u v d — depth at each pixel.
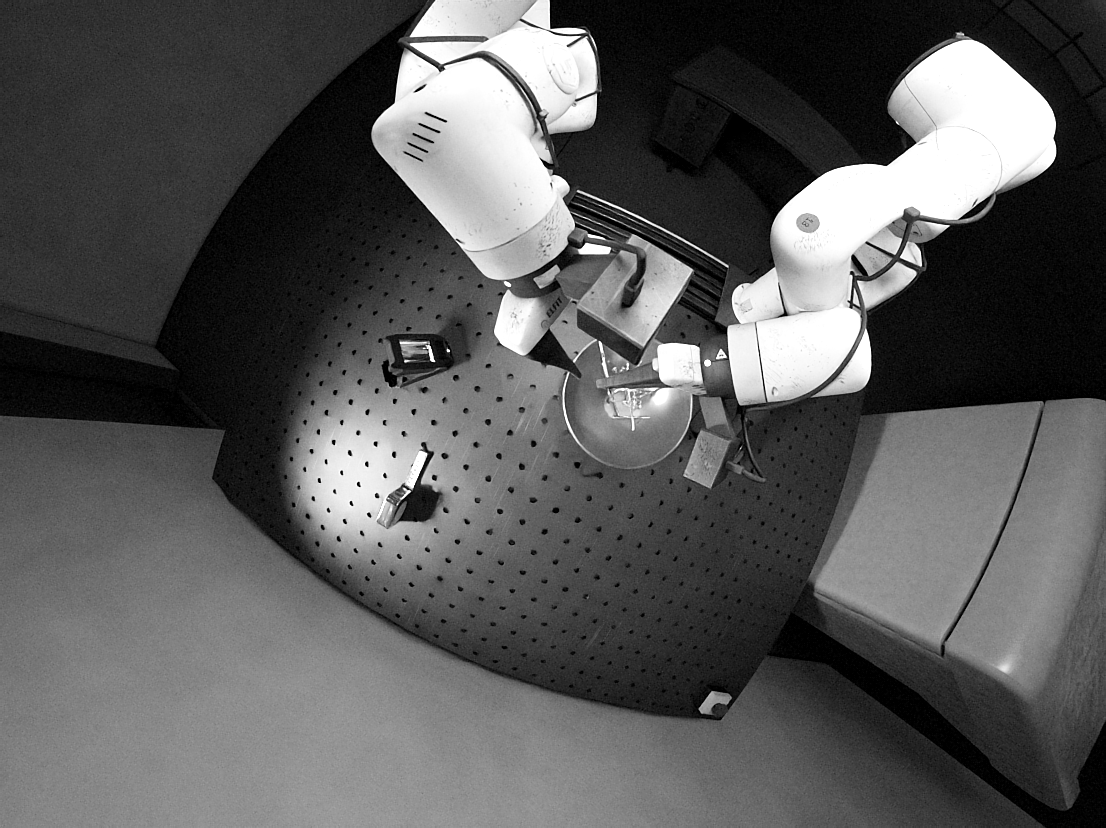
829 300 0.212
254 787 0.217
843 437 0.708
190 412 1.491
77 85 0.578
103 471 0.514
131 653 0.262
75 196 0.777
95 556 0.338
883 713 0.794
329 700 0.436
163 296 1.534
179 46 0.834
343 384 0.728
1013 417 0.410
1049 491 0.275
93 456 0.521
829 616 0.716
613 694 0.635
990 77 0.090
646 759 0.533
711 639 0.650
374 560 0.693
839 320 0.194
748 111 0.955
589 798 0.397
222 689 0.319
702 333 0.740
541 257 0.205
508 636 0.661
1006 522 0.329
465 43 0.191
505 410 0.721
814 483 0.695
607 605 0.669
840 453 0.703
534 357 0.282
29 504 0.298
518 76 0.128
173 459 0.814
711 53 1.016
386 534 0.689
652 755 0.549
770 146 1.175
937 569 0.396
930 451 0.603
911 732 0.660
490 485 0.703
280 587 0.679
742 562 0.675
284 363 0.736
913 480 0.606
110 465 0.550
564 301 0.263
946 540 0.417
